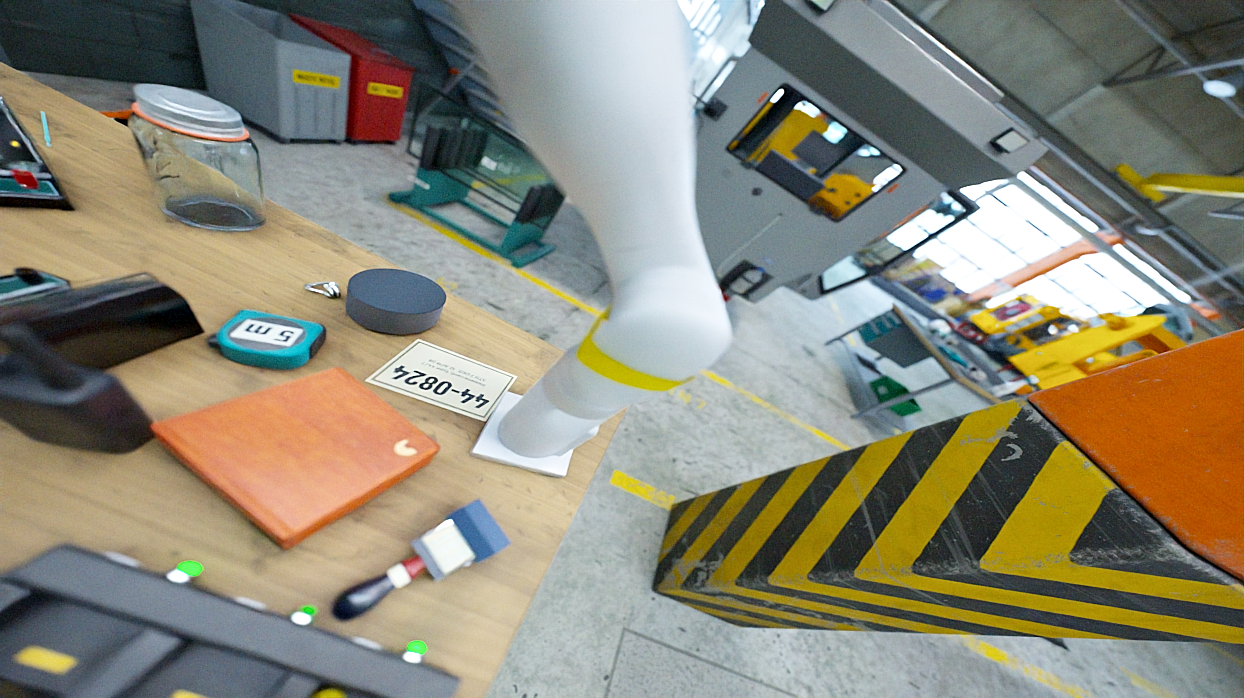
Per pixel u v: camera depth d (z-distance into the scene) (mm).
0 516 239
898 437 938
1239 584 501
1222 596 522
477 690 287
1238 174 11965
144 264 399
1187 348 630
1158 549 500
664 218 237
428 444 350
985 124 1602
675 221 244
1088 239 13122
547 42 137
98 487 268
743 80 1905
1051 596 635
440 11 2773
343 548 309
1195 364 607
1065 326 11100
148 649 202
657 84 154
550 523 408
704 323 239
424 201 2164
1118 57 10892
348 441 319
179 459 300
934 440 858
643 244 260
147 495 277
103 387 232
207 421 282
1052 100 11824
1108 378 686
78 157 453
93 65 1688
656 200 219
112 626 222
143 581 217
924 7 11127
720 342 254
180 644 213
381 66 2138
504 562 359
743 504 1200
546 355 603
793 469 1142
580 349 286
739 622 1245
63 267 359
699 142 2149
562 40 136
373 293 453
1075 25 10675
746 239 2478
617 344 262
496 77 158
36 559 205
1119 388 662
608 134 165
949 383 2645
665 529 1446
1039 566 582
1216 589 514
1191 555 486
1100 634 687
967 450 785
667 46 148
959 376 2555
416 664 247
